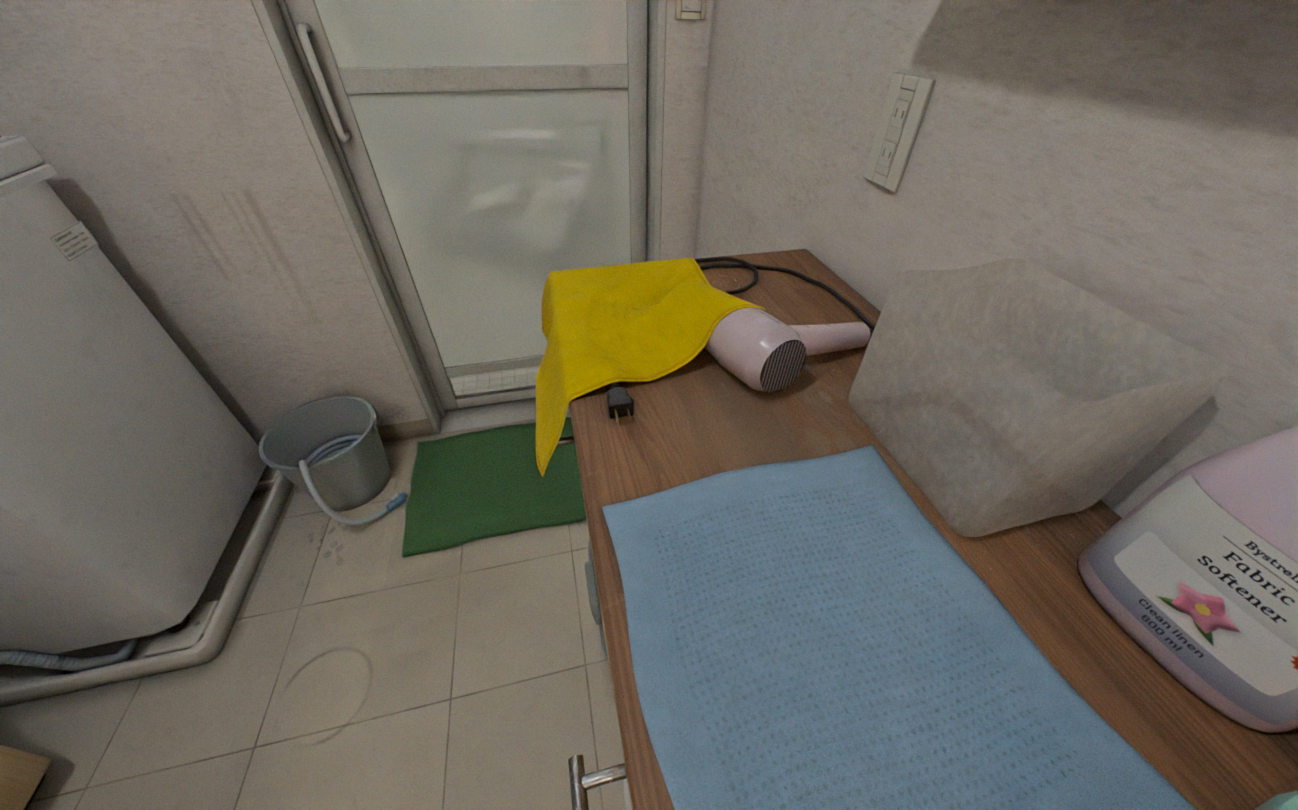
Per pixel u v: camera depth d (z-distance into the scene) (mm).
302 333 1272
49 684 961
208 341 1223
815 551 349
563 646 1094
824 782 245
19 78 832
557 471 1489
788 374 470
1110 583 311
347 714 981
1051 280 415
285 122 969
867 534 361
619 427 452
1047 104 396
